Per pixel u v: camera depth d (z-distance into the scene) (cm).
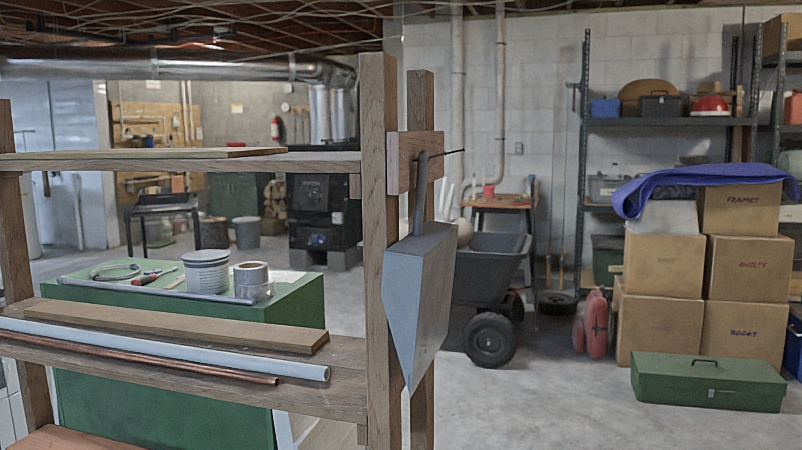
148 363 99.6
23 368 141.5
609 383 286.4
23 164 96.5
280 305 157.1
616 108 391.2
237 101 775.1
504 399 272.4
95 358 103.3
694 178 279.8
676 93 403.2
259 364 96.9
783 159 369.0
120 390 171.7
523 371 303.9
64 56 410.4
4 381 183.9
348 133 576.3
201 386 92.0
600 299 310.9
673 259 289.8
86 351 104.4
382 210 75.8
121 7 436.0
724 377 252.7
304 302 172.1
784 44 349.0
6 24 455.9
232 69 465.7
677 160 443.4
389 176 74.6
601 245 416.1
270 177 775.8
